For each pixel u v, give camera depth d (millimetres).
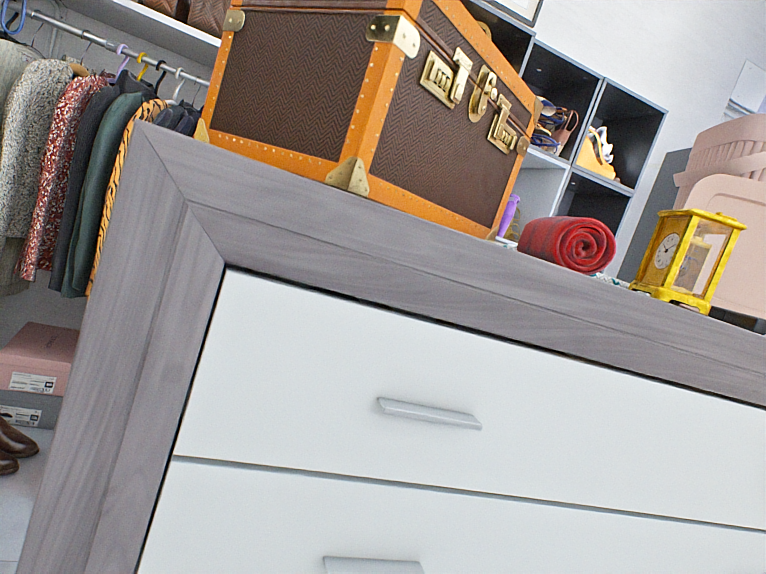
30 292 1811
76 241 1429
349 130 406
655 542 607
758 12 2569
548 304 464
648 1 2351
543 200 2018
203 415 396
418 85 430
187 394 408
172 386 379
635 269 2316
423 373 451
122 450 373
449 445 479
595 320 486
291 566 454
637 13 2347
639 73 2427
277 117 459
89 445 364
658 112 2038
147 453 383
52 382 1582
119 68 1530
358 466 452
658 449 571
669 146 2588
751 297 731
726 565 661
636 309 499
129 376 361
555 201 1957
